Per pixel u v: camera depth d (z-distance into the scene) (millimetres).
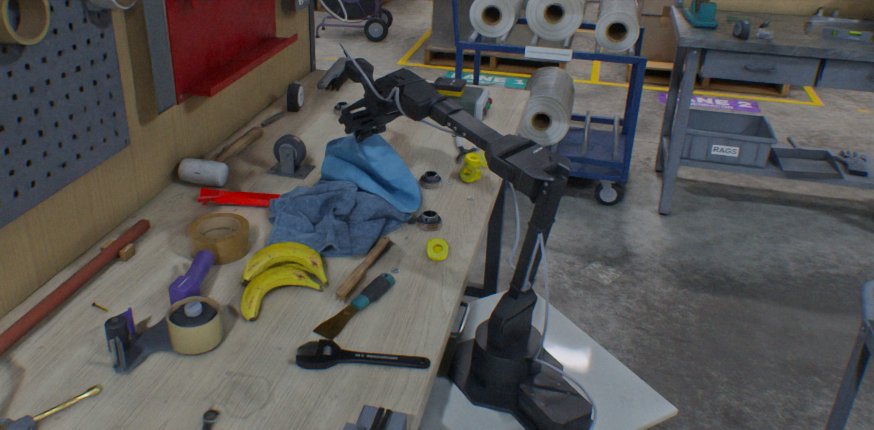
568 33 3262
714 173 3764
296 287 1284
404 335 1165
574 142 3682
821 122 4414
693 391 2319
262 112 2053
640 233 3210
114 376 1076
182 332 1094
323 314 1214
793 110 4596
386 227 1467
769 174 3296
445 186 1642
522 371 1284
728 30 3084
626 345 2521
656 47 5062
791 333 2585
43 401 1029
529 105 3369
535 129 3407
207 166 1611
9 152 1168
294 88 2042
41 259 1271
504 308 1261
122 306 1231
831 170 3286
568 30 3257
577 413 1198
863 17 3247
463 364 1371
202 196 1530
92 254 1378
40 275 1273
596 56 3139
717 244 3129
